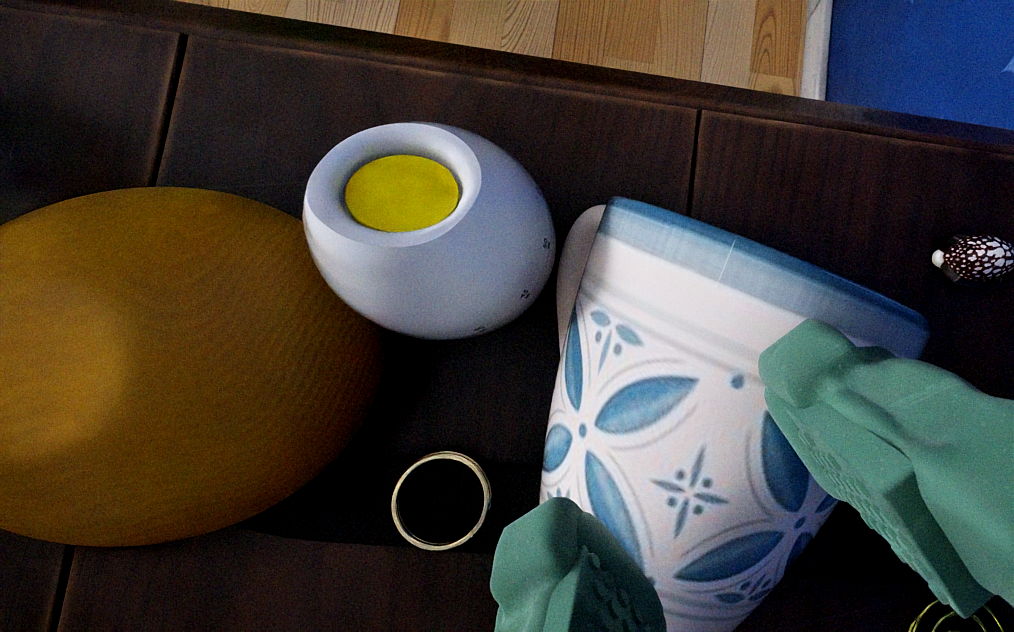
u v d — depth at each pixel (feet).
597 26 2.377
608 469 0.376
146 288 0.373
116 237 0.384
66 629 0.530
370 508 0.563
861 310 0.346
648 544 0.369
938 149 0.687
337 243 0.343
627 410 0.368
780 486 0.361
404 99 0.619
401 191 0.381
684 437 0.353
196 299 0.386
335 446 0.477
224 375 0.388
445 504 0.571
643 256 0.374
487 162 0.412
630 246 0.385
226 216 0.438
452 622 0.569
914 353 0.389
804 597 0.612
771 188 0.657
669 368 0.354
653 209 0.378
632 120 0.647
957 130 0.716
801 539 0.397
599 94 0.648
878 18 1.808
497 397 0.597
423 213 0.378
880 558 0.617
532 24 2.345
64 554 0.535
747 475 0.354
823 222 0.660
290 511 0.554
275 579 0.554
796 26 2.485
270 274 0.427
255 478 0.421
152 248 0.388
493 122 0.628
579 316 0.423
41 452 0.344
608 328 0.385
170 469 0.378
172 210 0.419
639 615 0.300
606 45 2.373
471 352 0.599
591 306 0.407
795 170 0.663
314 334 0.439
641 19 2.403
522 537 0.294
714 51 2.427
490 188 0.399
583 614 0.259
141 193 0.432
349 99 0.612
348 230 0.344
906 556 0.234
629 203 0.401
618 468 0.371
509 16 2.337
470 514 0.573
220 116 0.595
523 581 0.281
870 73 1.820
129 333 0.360
